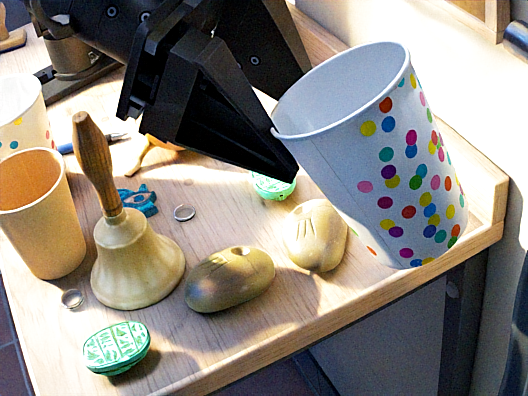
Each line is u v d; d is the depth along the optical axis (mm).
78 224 589
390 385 1039
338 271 547
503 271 597
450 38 533
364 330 1052
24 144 603
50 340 538
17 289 586
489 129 534
